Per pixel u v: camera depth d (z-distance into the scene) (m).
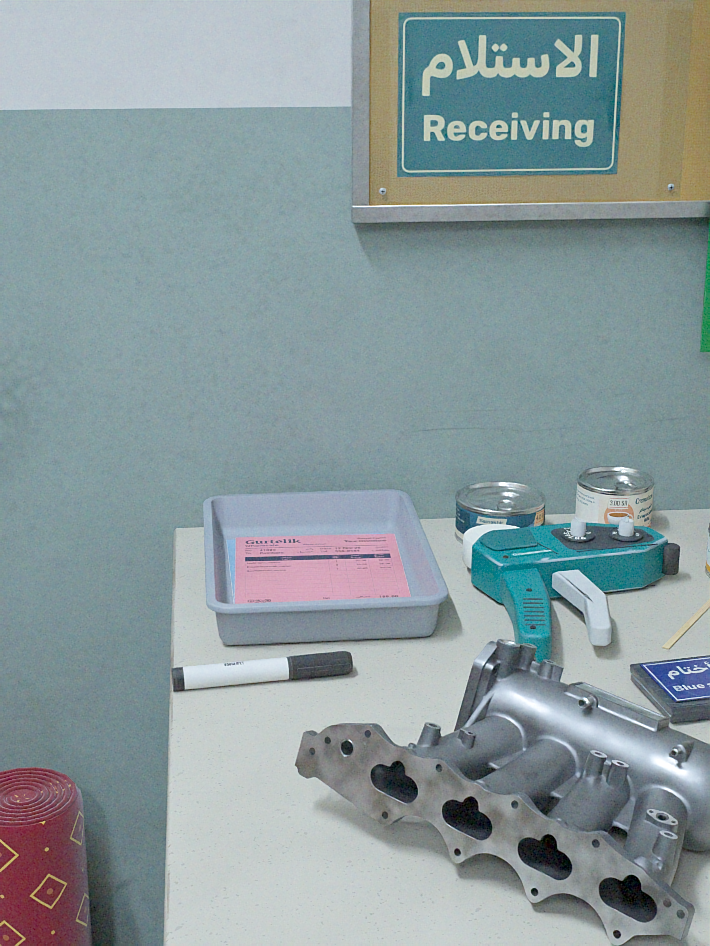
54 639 1.467
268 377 1.404
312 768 0.938
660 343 1.432
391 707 1.092
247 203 1.350
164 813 1.542
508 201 1.356
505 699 0.957
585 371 1.434
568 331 1.419
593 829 0.865
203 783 0.991
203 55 1.306
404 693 1.113
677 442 1.467
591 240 1.393
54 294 1.359
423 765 0.893
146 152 1.327
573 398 1.441
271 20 1.302
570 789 0.900
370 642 1.196
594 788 0.894
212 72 1.311
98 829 1.540
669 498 1.485
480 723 0.950
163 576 1.458
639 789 0.902
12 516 1.422
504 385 1.430
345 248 1.372
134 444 1.412
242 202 1.349
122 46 1.296
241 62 1.311
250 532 1.408
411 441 1.439
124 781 1.525
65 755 1.509
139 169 1.331
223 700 1.102
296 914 0.855
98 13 1.286
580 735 0.926
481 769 0.931
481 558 1.275
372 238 1.372
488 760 0.933
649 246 1.401
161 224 1.348
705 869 0.897
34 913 1.399
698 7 1.318
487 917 0.852
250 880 0.886
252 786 0.987
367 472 1.444
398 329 1.402
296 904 0.864
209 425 1.413
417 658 1.168
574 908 0.860
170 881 0.885
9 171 1.320
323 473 1.440
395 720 1.073
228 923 0.847
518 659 0.975
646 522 1.405
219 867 0.899
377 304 1.392
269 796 0.976
